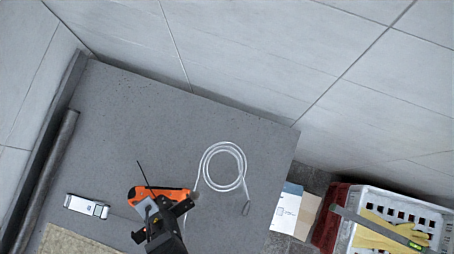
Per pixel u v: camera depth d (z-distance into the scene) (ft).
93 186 3.102
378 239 4.562
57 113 3.074
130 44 2.814
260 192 3.095
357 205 4.213
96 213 3.006
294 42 1.796
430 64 1.521
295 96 2.637
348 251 4.086
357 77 1.930
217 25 1.923
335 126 3.036
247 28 1.832
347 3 1.325
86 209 3.013
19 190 2.901
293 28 1.660
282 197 5.299
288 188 5.319
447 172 3.182
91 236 3.035
